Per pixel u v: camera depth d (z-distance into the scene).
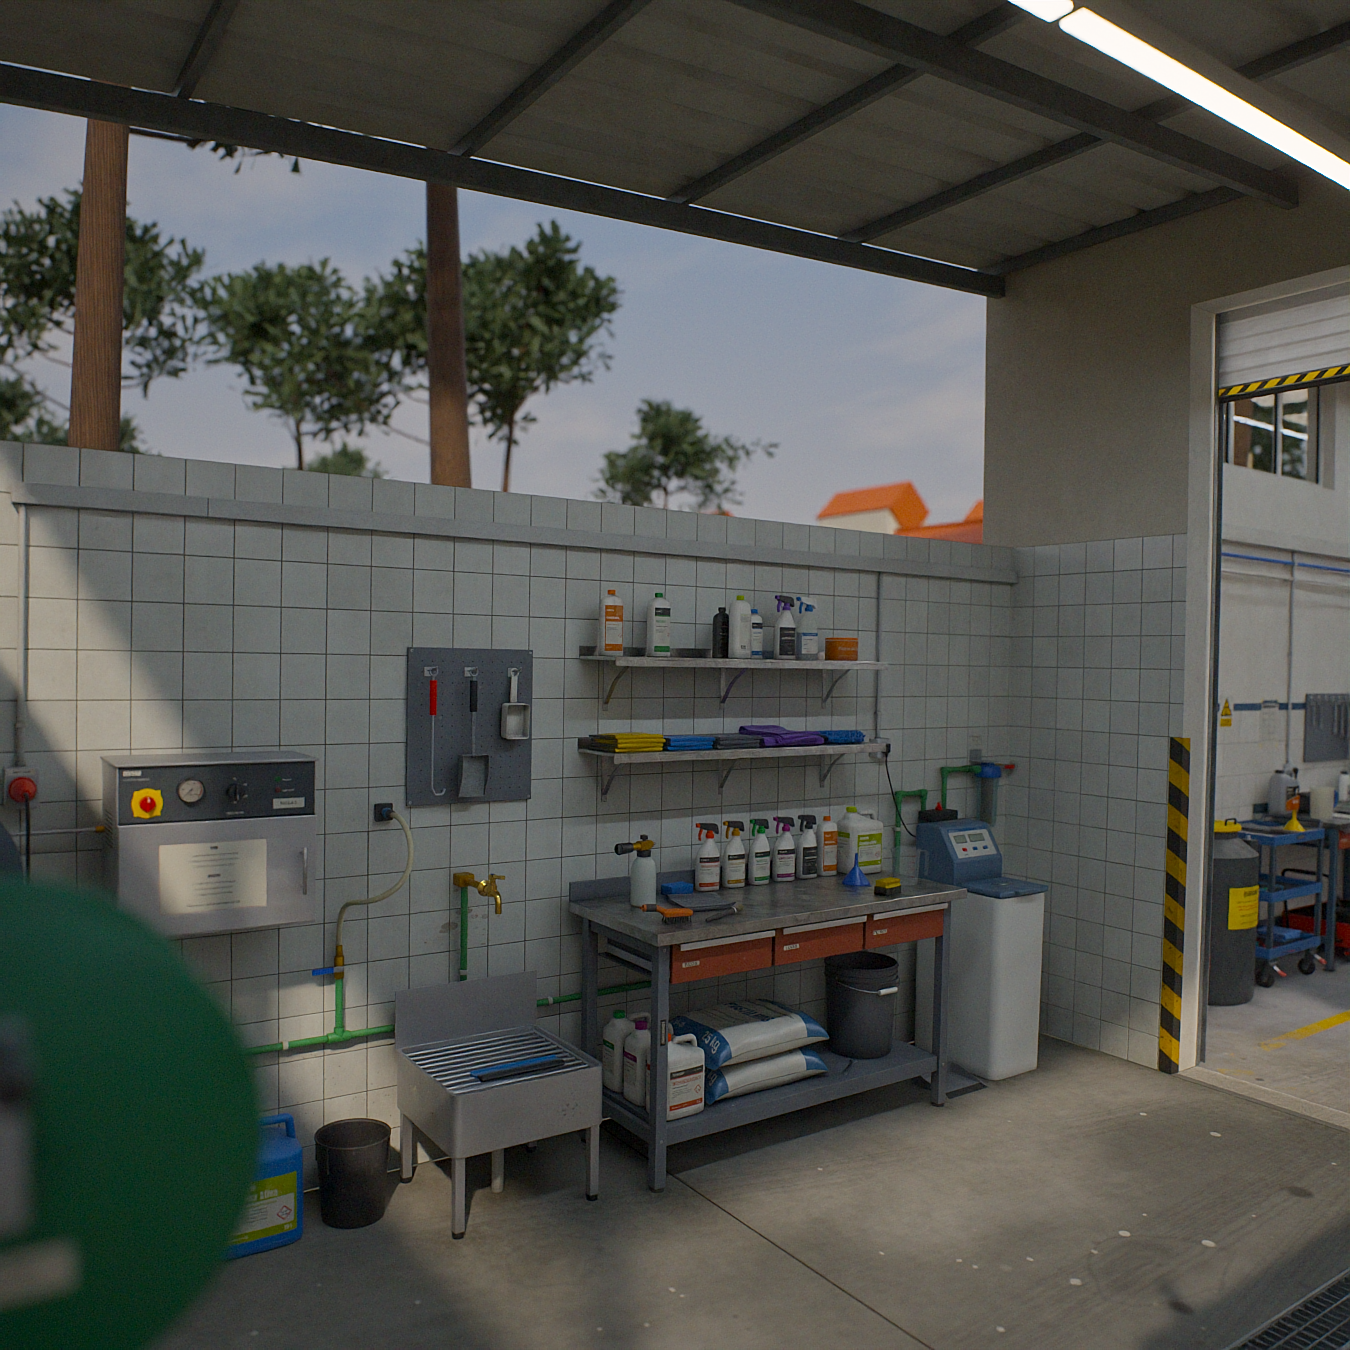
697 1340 2.924
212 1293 3.080
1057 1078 4.865
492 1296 3.113
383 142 3.845
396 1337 2.905
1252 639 6.983
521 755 4.111
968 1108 4.524
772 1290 3.171
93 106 3.330
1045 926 5.479
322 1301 3.062
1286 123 2.933
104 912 0.961
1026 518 5.584
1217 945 5.918
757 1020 4.188
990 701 5.584
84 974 0.804
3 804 3.164
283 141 3.654
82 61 3.326
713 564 4.599
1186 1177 3.902
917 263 5.326
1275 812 6.954
